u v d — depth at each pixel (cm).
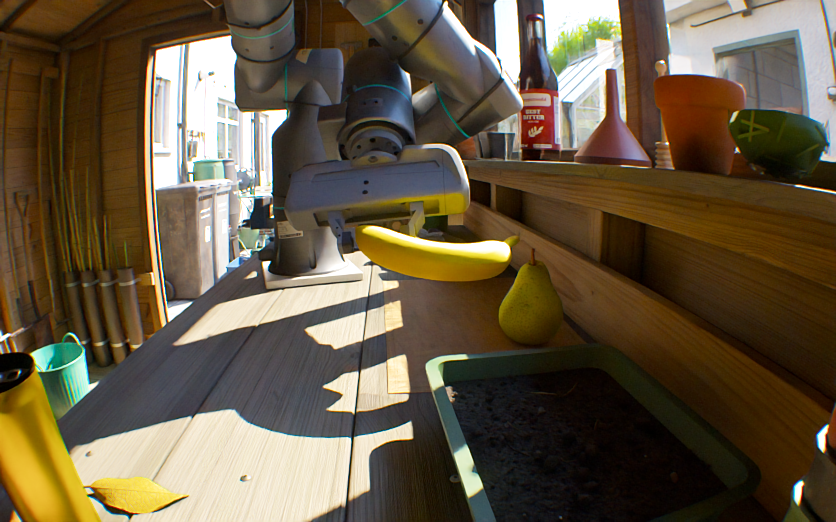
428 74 56.5
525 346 52.9
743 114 20.9
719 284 40.2
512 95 58.5
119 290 240.8
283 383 44.4
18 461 13.0
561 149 75.8
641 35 45.7
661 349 38.3
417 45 52.7
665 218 40.1
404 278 85.2
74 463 26.5
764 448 22.4
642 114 48.2
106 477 26.0
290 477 29.8
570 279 62.0
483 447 27.6
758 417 23.7
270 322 62.0
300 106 76.6
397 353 51.9
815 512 7.1
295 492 28.1
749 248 27.7
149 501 24.0
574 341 53.8
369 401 41.3
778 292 30.8
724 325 39.1
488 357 37.3
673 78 28.0
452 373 37.0
